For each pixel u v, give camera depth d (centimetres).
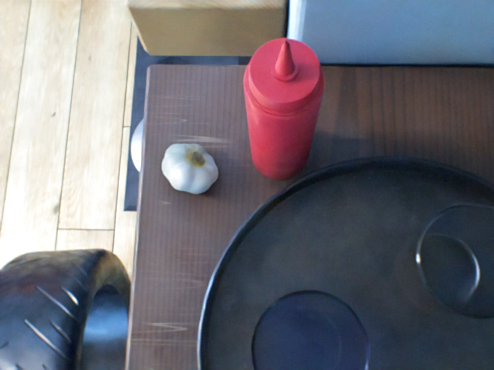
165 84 53.4
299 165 47.8
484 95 51.9
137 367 47.2
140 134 162.8
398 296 47.0
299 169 49.2
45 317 114.4
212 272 48.9
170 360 47.3
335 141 51.4
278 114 35.5
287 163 45.5
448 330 46.2
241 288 47.7
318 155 51.1
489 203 48.7
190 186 47.6
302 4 44.0
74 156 189.4
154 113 52.7
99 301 168.4
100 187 186.4
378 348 46.1
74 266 127.2
